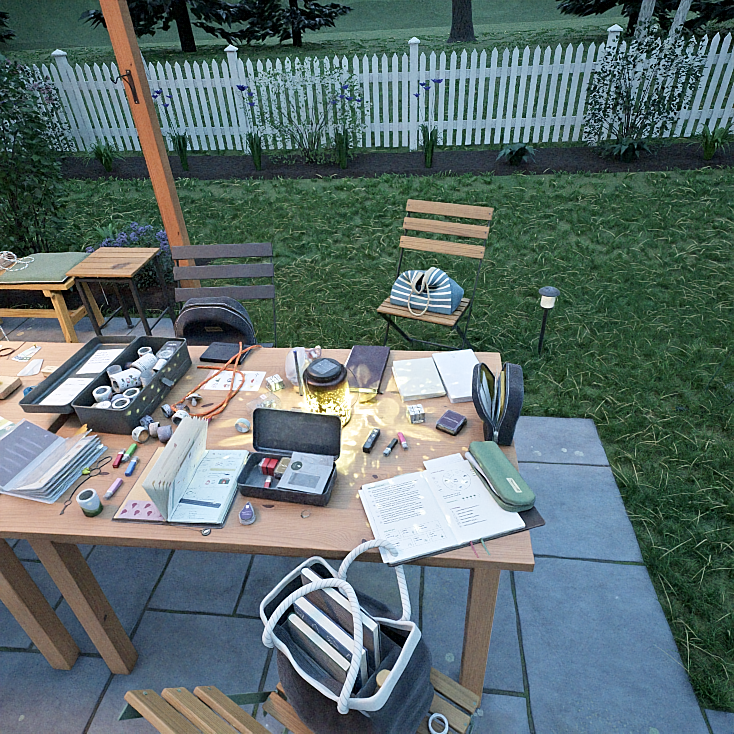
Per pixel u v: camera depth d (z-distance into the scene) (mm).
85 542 1274
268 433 1287
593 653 1630
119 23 2589
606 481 2174
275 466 1254
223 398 1523
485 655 1354
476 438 1339
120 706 1575
